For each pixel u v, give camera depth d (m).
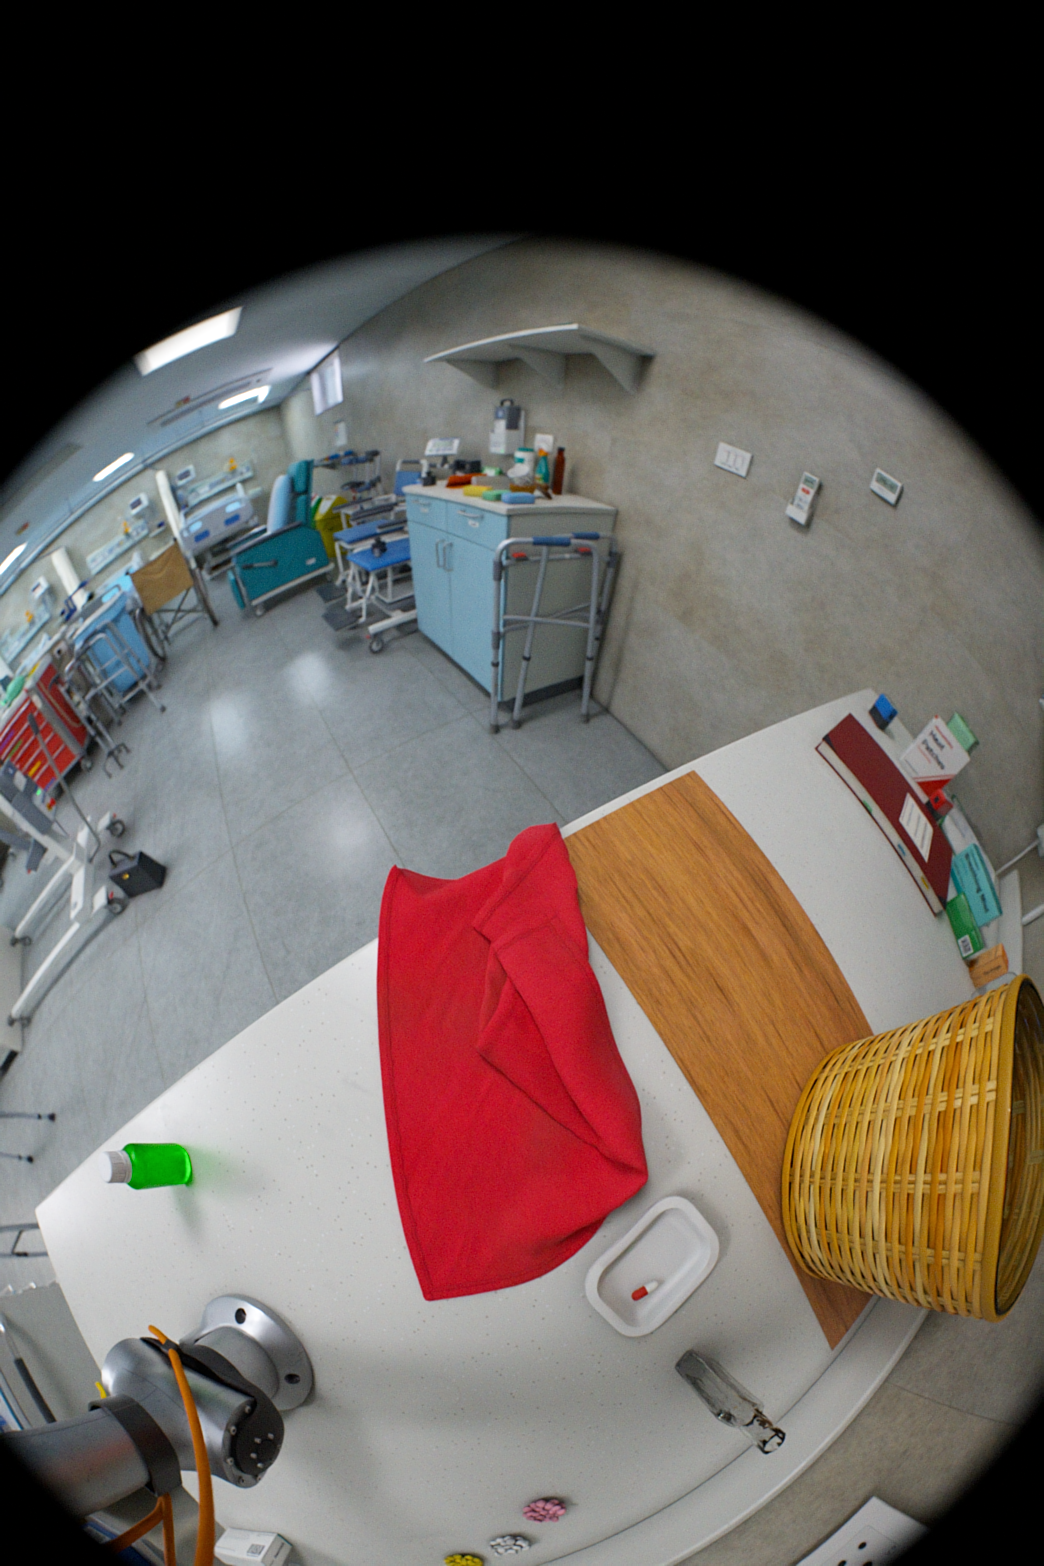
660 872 0.322
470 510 0.862
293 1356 0.177
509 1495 0.146
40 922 1.199
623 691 1.501
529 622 1.202
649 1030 0.280
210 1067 0.254
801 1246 0.206
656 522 0.803
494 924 0.288
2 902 1.224
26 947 1.143
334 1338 0.196
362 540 1.504
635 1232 0.221
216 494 2.187
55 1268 0.148
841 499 0.288
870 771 0.386
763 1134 0.255
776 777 0.380
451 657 1.765
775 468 0.358
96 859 1.333
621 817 0.338
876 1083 0.179
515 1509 0.138
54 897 1.253
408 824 1.396
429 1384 0.189
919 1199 0.107
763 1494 0.085
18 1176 0.730
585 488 0.873
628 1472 0.154
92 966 1.153
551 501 0.826
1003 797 0.354
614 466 0.714
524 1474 0.157
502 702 1.634
